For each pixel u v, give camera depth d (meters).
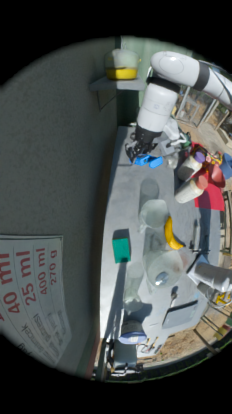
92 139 0.365
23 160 0.094
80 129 0.245
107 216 0.437
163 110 0.133
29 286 0.093
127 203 0.449
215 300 0.934
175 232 0.423
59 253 0.212
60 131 0.160
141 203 0.450
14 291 0.058
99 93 0.274
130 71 0.132
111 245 0.412
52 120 0.121
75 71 0.073
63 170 0.215
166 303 0.345
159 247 0.410
